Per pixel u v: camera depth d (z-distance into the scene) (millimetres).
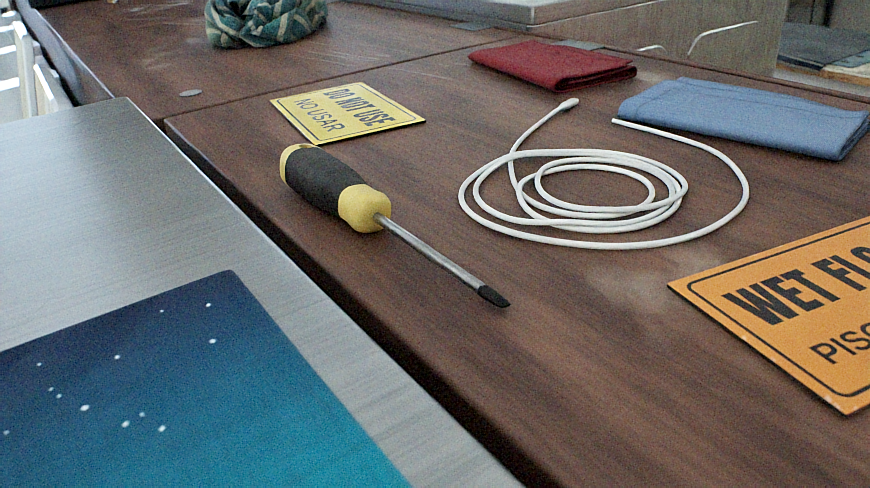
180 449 186
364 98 615
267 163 488
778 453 213
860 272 299
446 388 262
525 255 341
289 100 628
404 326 293
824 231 335
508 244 353
